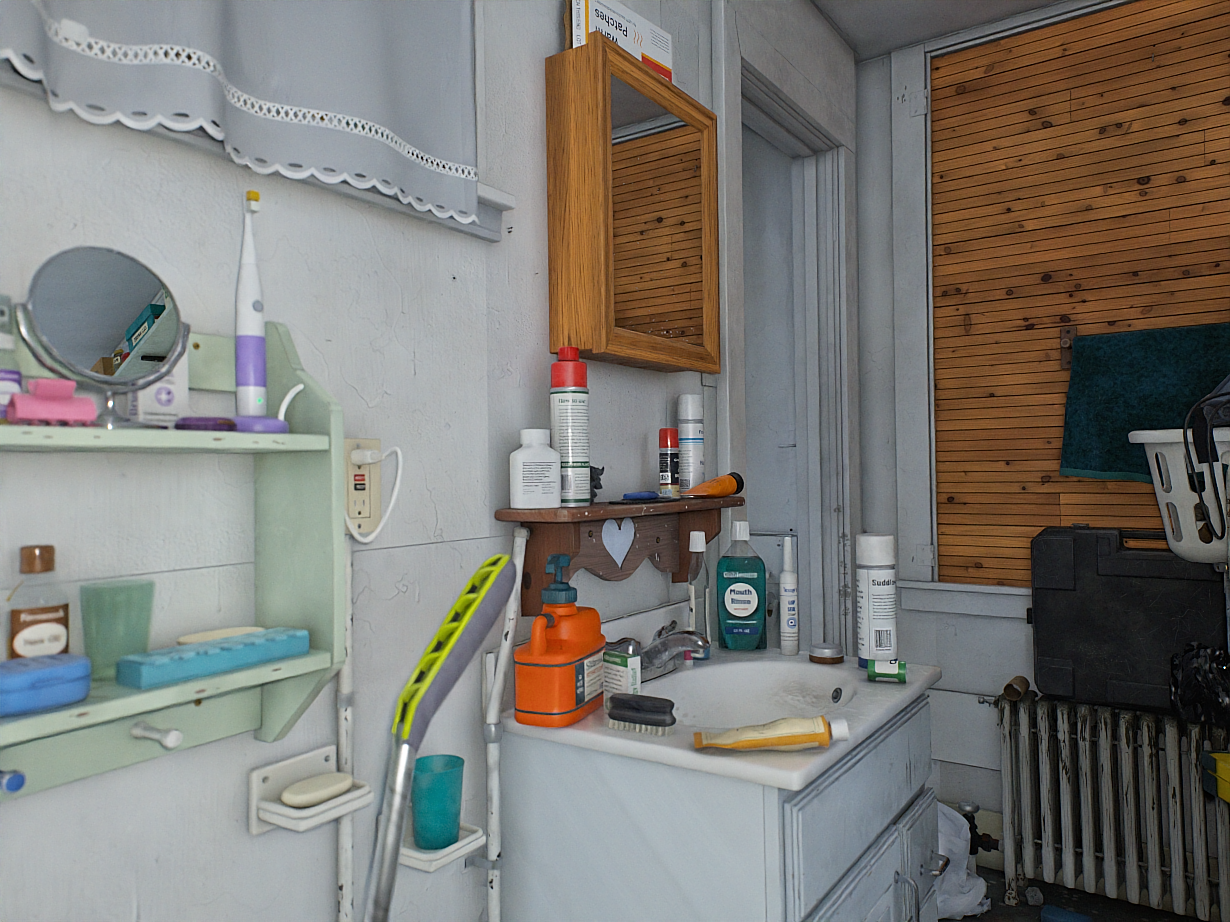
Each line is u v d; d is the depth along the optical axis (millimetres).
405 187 1082
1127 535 2254
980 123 2559
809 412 2635
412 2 1106
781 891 1057
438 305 1243
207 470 954
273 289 1025
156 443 775
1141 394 2273
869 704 1324
